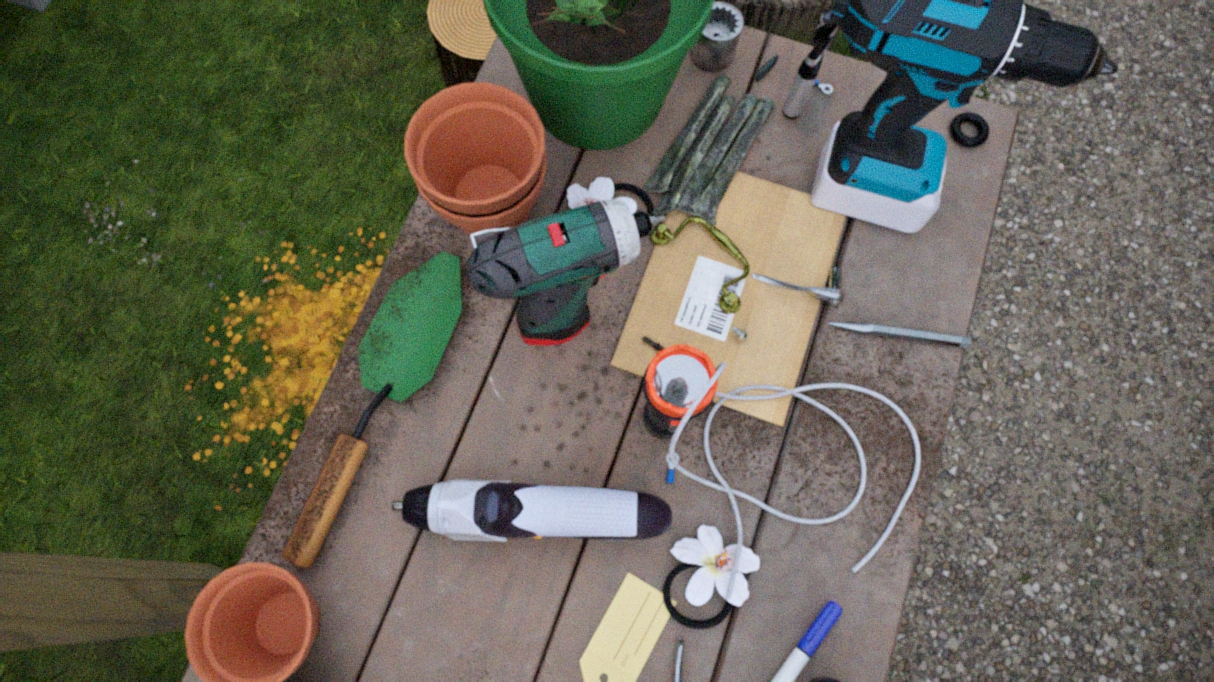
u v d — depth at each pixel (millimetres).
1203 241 1702
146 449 1561
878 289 745
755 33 836
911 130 709
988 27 545
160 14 1888
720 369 567
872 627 652
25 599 901
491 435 702
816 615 655
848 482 689
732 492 682
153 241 1702
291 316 1647
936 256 756
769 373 715
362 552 670
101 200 1733
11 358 1620
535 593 660
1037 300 1659
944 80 586
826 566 667
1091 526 1514
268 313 1650
